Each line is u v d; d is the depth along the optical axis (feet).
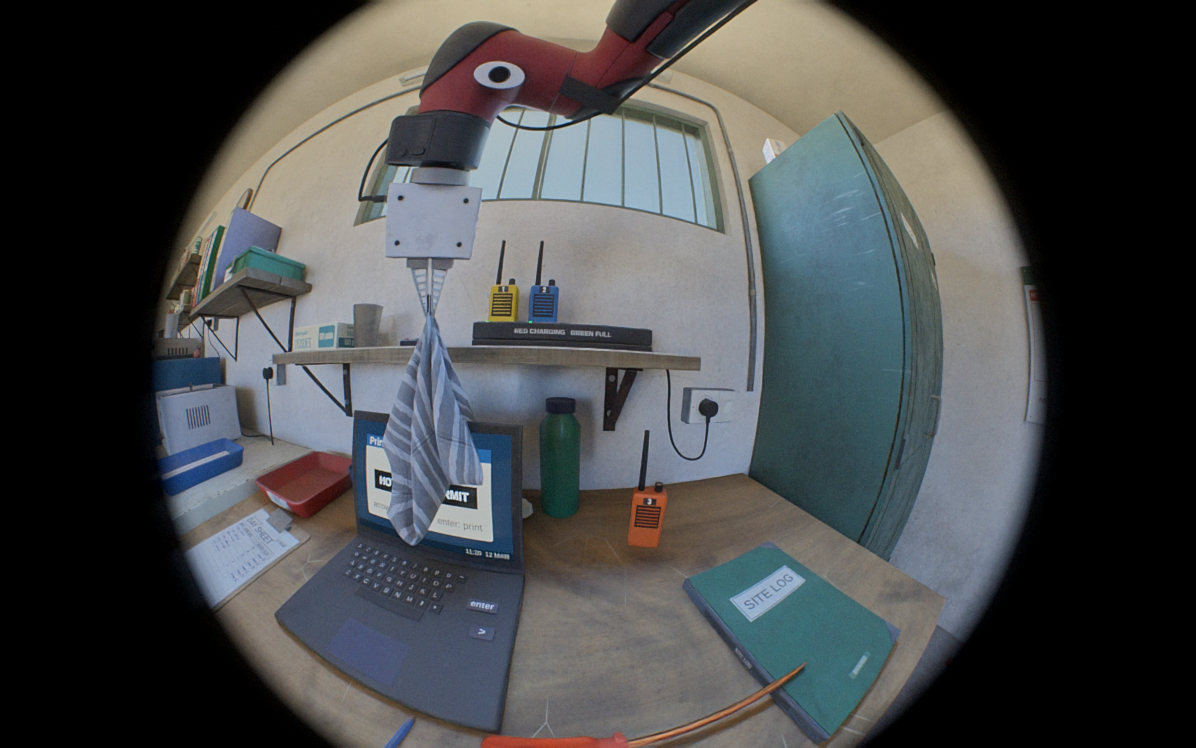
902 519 1.135
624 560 1.131
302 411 1.393
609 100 0.444
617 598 0.862
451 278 1.613
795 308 1.673
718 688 0.348
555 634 0.646
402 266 1.513
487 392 1.758
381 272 1.476
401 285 1.534
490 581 0.831
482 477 0.937
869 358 1.006
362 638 0.297
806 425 1.572
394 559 0.762
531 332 1.360
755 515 1.444
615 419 1.803
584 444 1.920
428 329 0.834
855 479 1.037
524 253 1.690
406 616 0.494
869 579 0.521
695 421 1.898
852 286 1.074
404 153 0.370
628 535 1.257
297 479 0.992
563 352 1.183
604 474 1.975
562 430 1.436
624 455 1.985
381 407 1.603
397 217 0.512
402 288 1.539
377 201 0.469
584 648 0.588
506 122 0.538
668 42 0.204
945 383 1.189
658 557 1.145
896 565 1.332
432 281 0.770
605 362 1.222
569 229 1.722
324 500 0.918
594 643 0.614
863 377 1.060
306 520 0.708
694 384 2.024
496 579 0.851
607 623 0.718
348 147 1.048
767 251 1.905
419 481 0.741
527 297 1.734
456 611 0.615
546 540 1.270
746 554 1.001
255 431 1.136
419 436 0.770
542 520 1.471
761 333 2.104
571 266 1.761
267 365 1.096
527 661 0.499
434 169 0.453
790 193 1.409
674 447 1.858
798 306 1.636
